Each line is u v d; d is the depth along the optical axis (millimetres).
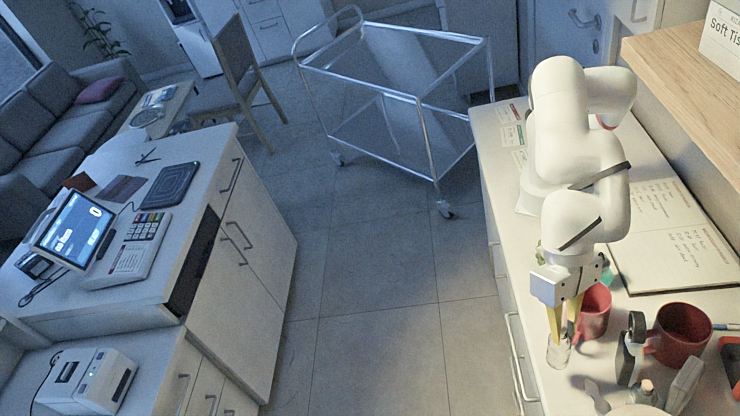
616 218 627
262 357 1843
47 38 4286
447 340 1895
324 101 3680
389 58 2265
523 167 1241
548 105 672
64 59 4441
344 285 2257
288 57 4473
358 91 3643
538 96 690
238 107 3056
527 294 965
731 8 547
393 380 1836
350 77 2202
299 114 3640
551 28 1991
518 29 2740
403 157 2474
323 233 2568
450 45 2185
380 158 2505
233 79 2917
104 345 1414
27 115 3573
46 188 3077
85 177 1809
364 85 2138
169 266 1355
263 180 3112
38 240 1262
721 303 843
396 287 2161
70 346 1452
